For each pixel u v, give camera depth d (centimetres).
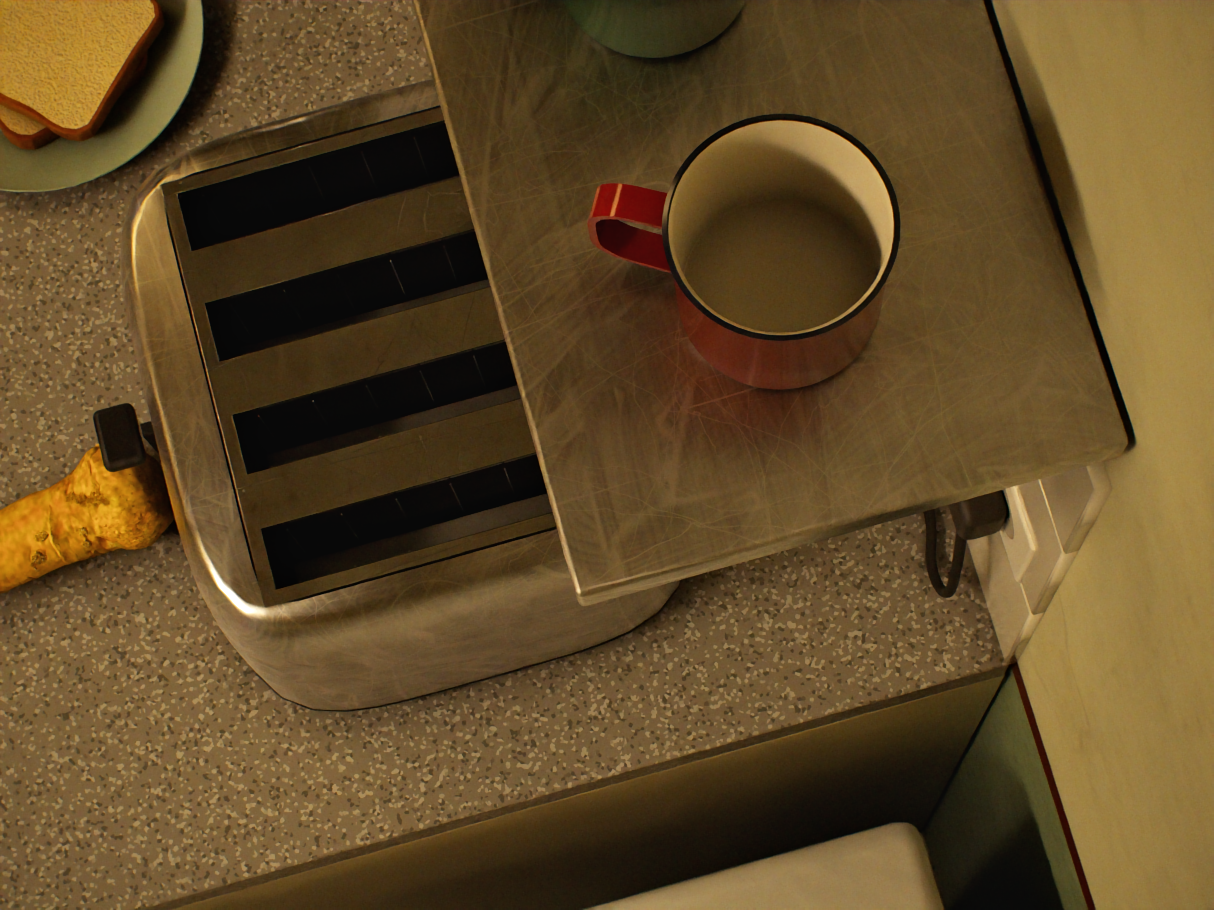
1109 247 100.3
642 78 109.2
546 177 108.5
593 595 104.7
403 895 181.6
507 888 194.7
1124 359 103.1
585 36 109.8
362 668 143.8
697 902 157.9
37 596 158.1
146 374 141.6
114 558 158.4
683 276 98.8
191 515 139.2
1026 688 153.4
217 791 154.9
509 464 139.7
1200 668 105.0
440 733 155.0
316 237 142.1
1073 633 132.2
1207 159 83.3
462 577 137.6
